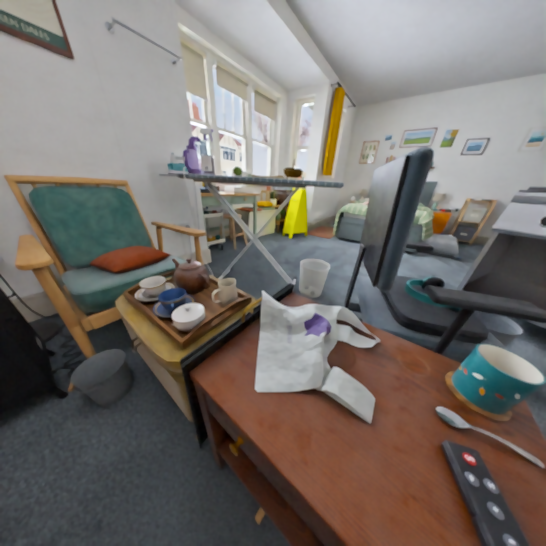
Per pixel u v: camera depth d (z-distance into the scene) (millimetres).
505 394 298
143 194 1384
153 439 645
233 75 2446
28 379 651
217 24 1949
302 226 3274
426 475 251
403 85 3132
